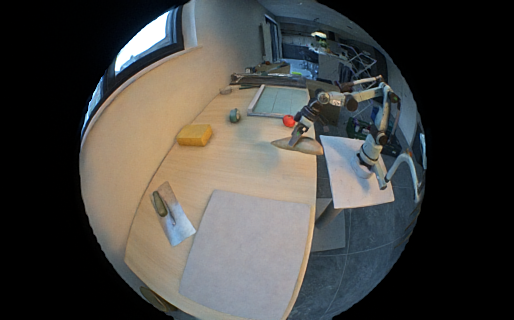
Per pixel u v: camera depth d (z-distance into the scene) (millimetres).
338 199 489
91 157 217
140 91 440
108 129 311
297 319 493
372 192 473
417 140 1140
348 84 350
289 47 5305
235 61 1333
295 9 1611
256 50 1938
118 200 395
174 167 634
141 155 546
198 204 507
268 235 409
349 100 339
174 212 486
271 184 539
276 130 732
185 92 774
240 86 1179
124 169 442
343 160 604
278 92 985
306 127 423
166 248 389
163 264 342
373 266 652
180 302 232
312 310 550
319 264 906
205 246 394
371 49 1553
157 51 472
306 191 506
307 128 424
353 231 1027
